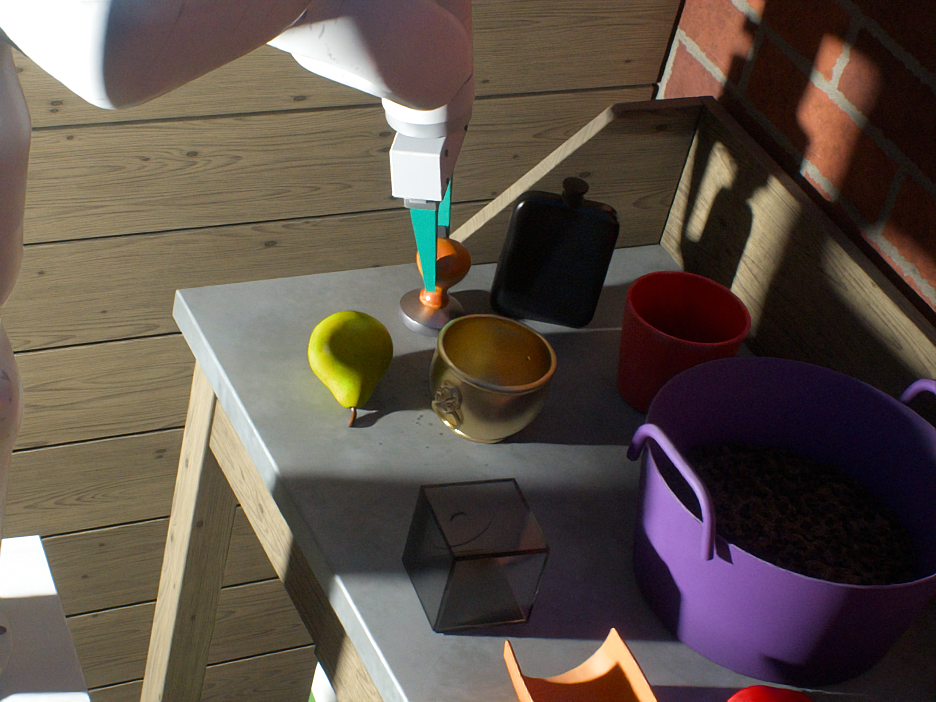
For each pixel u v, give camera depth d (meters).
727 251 1.876
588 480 1.670
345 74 1.531
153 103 1.750
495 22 1.858
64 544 2.042
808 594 1.440
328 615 1.596
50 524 2.016
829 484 1.630
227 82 1.770
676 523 1.478
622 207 1.919
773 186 1.802
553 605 1.545
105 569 2.091
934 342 1.643
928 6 1.645
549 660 1.497
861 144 1.739
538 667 1.490
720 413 1.636
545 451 1.689
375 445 1.651
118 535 2.067
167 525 2.089
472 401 1.630
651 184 1.917
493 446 1.680
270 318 1.757
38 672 1.553
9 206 1.281
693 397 1.609
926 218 1.676
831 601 1.443
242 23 1.250
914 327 1.657
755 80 1.861
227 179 1.838
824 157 1.785
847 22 1.737
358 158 1.889
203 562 1.903
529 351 1.702
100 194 1.787
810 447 1.656
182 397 1.984
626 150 1.874
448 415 1.655
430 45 1.467
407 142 1.641
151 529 2.083
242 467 1.740
